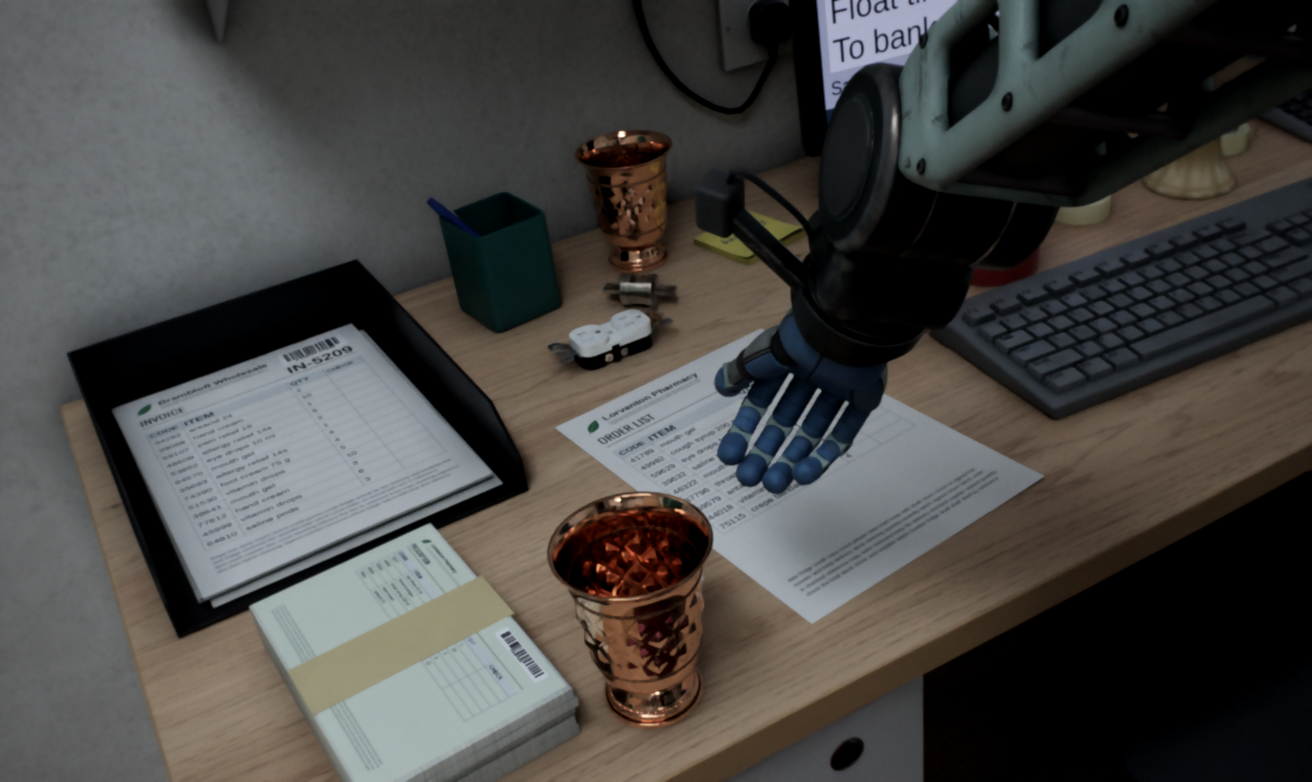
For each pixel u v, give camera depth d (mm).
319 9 1062
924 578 788
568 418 987
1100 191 457
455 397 992
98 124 1018
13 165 1000
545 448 955
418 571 790
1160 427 892
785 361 632
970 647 767
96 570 1187
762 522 851
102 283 1074
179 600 848
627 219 1147
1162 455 865
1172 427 890
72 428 1058
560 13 1167
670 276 1169
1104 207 1155
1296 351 951
